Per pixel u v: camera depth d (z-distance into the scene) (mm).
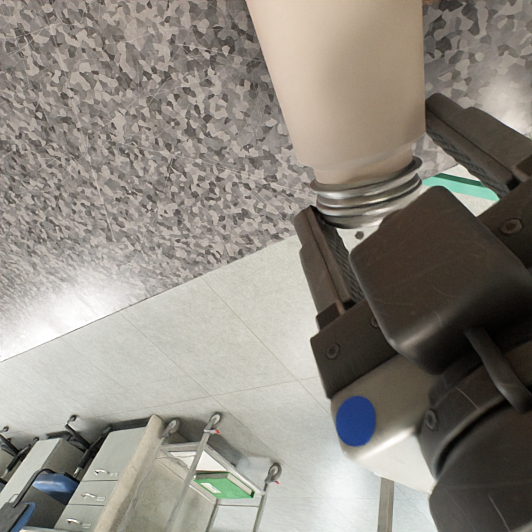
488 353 67
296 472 2668
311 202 250
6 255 378
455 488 64
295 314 1683
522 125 190
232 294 1713
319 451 2393
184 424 2675
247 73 211
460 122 126
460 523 63
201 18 200
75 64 234
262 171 245
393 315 76
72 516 2428
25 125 273
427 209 83
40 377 2837
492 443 60
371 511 2733
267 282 1609
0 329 480
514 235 86
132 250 325
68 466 3298
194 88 224
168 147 253
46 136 275
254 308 1731
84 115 255
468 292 68
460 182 929
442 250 75
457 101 192
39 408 3238
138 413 2767
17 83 254
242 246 289
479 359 72
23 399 3209
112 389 2638
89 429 3229
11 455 4130
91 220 316
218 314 1827
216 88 220
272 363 1954
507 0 163
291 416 2224
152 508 2489
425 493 1829
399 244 83
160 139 251
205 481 2552
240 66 209
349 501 2728
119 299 373
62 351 2489
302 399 2084
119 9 208
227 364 2069
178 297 1829
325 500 2830
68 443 3351
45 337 462
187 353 2108
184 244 304
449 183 937
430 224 80
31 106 262
